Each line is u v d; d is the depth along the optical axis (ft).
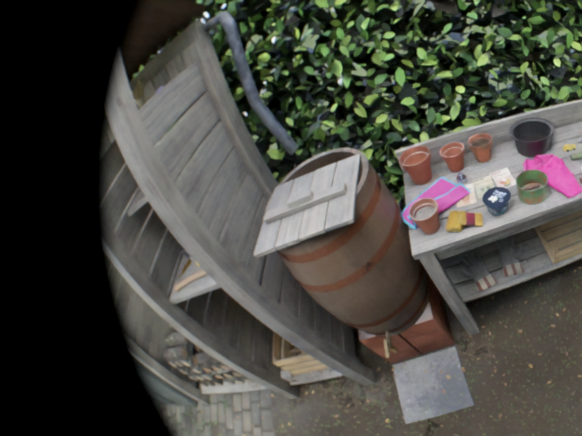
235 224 2.182
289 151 2.808
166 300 1.362
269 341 3.560
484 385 4.371
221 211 1.964
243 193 2.468
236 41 1.861
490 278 4.890
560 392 4.318
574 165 4.325
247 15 2.168
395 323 3.577
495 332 5.120
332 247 2.480
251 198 2.632
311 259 2.379
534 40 4.356
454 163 4.100
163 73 1.239
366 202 2.824
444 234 3.422
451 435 3.661
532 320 5.315
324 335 3.415
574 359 4.754
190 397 1.997
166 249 1.664
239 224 2.262
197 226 1.453
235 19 2.110
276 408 3.179
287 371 3.645
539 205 3.763
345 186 2.631
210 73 1.788
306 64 3.151
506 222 3.564
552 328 5.198
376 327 3.390
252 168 2.699
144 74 0.993
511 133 4.396
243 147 2.506
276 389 3.077
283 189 2.680
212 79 1.839
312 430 3.134
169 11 0.872
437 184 4.045
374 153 4.709
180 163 1.348
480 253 5.349
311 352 2.932
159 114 1.011
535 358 4.771
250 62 2.468
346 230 2.578
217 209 1.897
